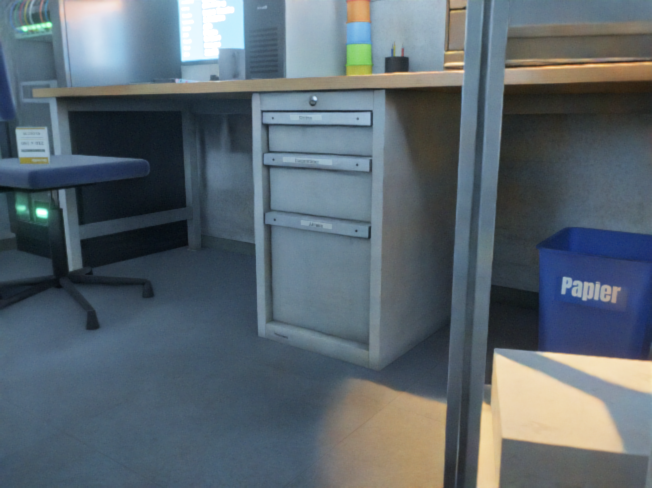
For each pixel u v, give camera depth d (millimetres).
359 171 1472
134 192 2634
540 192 1916
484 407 1026
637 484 718
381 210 1421
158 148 2710
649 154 1714
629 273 1207
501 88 581
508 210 1988
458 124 1721
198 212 2812
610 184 1789
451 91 1600
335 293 1587
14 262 2608
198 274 2414
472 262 632
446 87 1329
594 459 724
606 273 1233
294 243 1640
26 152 1775
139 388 1422
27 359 1588
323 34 1985
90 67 2383
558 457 735
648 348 1392
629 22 544
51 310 1979
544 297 1326
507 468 755
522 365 957
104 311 1969
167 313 1949
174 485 1053
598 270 1241
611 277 1229
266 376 1485
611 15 546
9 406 1335
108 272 2445
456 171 1754
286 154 1577
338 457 1138
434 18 2018
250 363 1562
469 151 601
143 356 1607
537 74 1127
